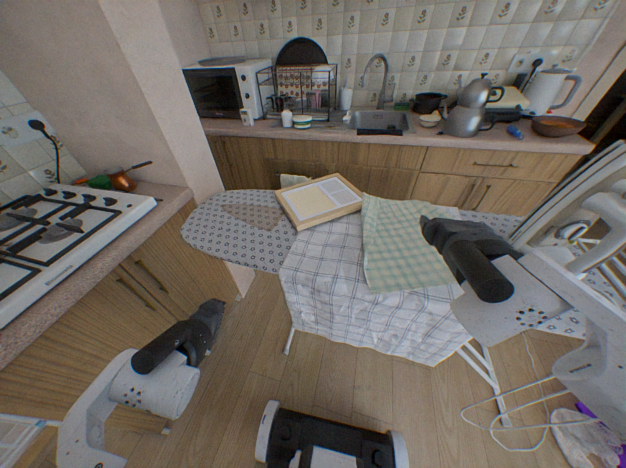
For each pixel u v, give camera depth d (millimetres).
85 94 719
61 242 605
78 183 898
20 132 797
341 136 1212
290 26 1401
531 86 1169
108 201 724
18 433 926
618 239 415
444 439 958
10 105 772
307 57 1475
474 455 918
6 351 452
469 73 1324
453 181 1231
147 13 636
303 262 598
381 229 675
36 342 510
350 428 863
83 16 557
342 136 1211
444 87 1399
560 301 222
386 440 826
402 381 1120
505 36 1185
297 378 1155
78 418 260
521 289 239
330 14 1313
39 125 825
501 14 1137
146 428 865
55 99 768
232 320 1407
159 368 318
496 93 1170
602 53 1138
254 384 1146
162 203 800
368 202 720
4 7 597
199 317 463
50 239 612
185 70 1368
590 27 1089
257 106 1416
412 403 1054
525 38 1170
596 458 894
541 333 1250
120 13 572
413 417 1016
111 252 629
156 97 700
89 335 615
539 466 886
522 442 938
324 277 556
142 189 883
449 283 519
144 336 791
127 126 763
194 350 381
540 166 1068
